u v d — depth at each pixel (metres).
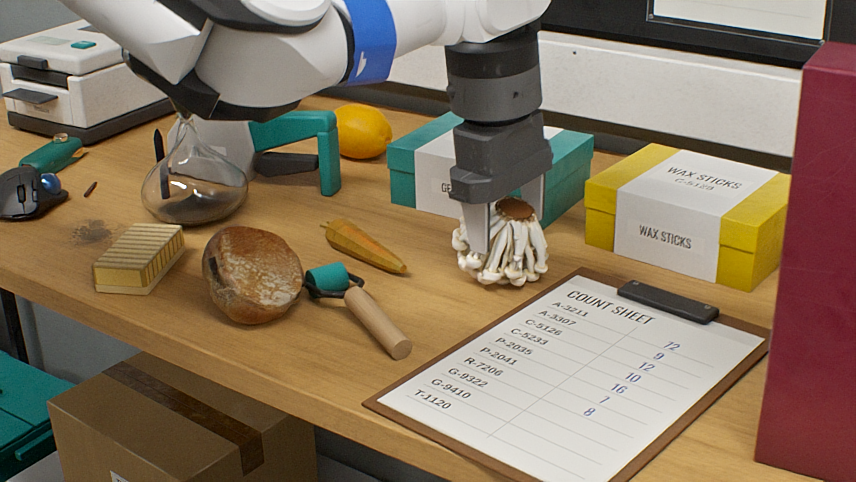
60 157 1.431
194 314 1.058
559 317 1.020
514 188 1.031
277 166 1.338
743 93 1.240
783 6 1.200
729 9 1.241
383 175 1.383
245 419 1.718
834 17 1.170
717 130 1.277
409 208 1.283
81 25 1.634
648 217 1.109
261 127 1.320
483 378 0.927
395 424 0.877
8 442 2.011
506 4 0.905
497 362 0.950
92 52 1.483
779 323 0.759
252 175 1.371
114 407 1.757
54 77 1.500
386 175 1.382
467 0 0.882
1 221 1.285
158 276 1.119
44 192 1.304
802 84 0.687
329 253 1.176
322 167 1.307
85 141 1.507
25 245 1.219
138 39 0.751
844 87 0.672
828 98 0.681
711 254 1.074
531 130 1.031
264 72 0.786
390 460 1.970
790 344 0.760
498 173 1.012
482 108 0.981
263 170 1.348
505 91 0.972
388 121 1.426
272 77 0.790
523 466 0.812
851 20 1.160
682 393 0.894
